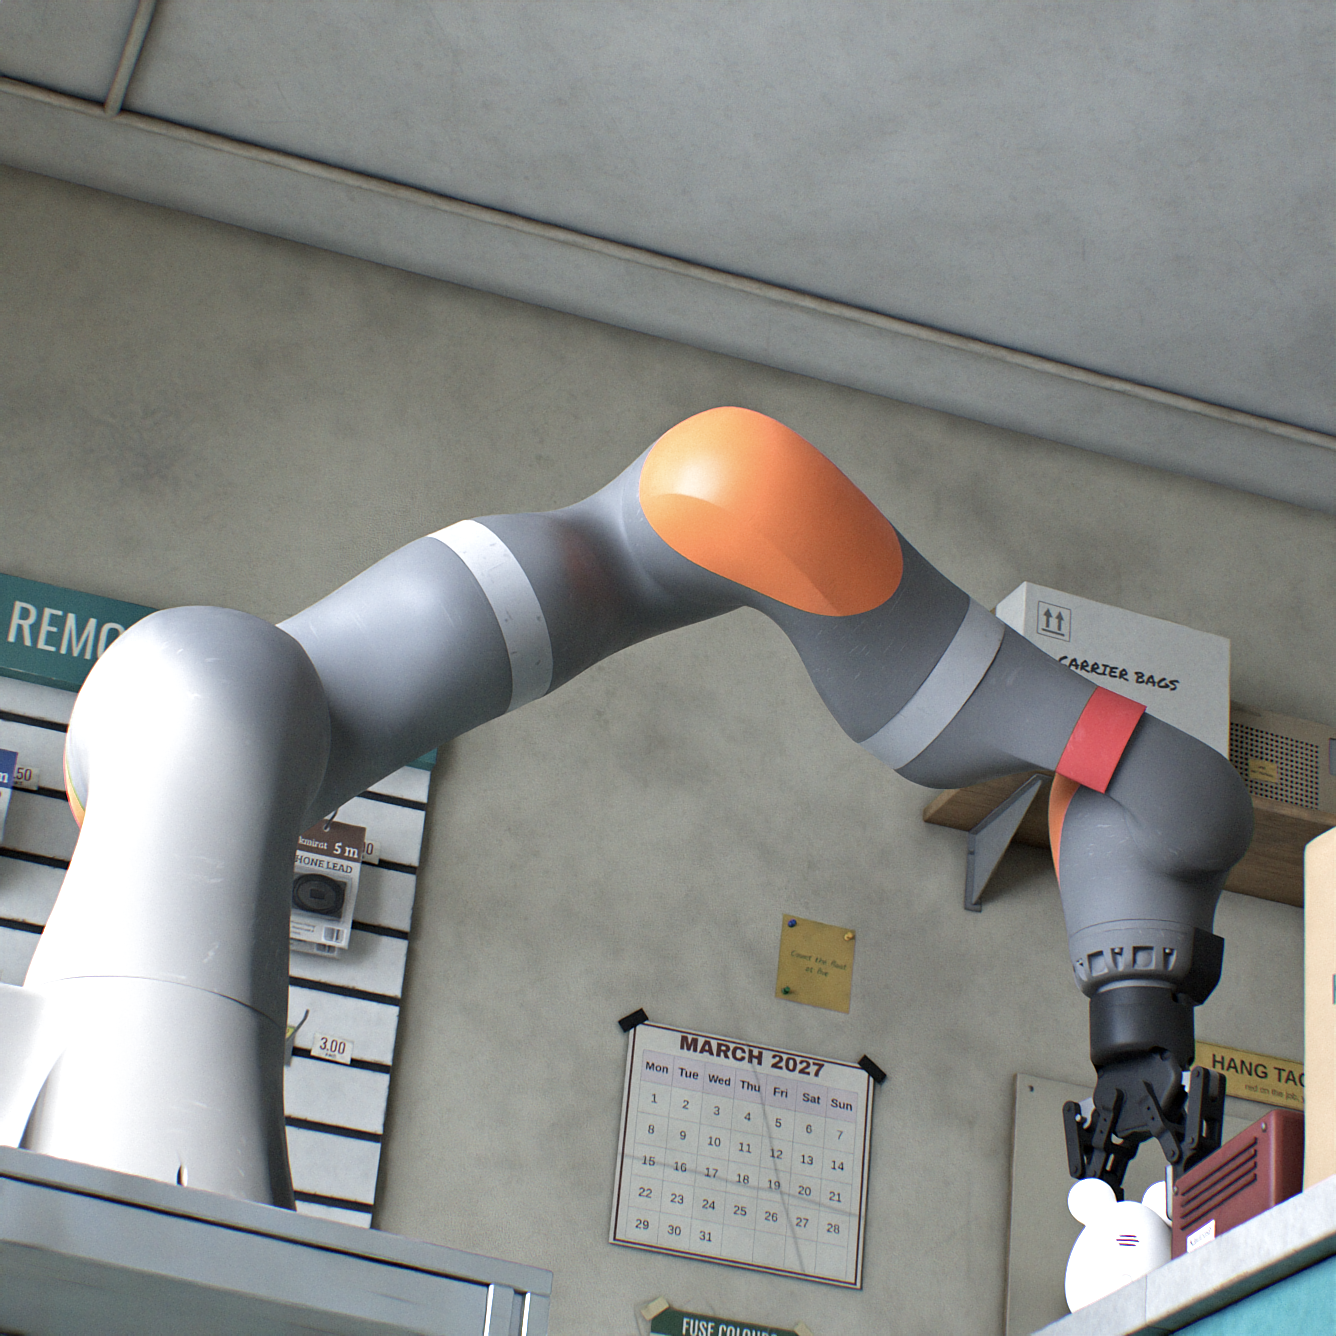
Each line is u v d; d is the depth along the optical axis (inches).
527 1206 162.38
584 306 183.65
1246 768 178.98
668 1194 164.89
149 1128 77.95
